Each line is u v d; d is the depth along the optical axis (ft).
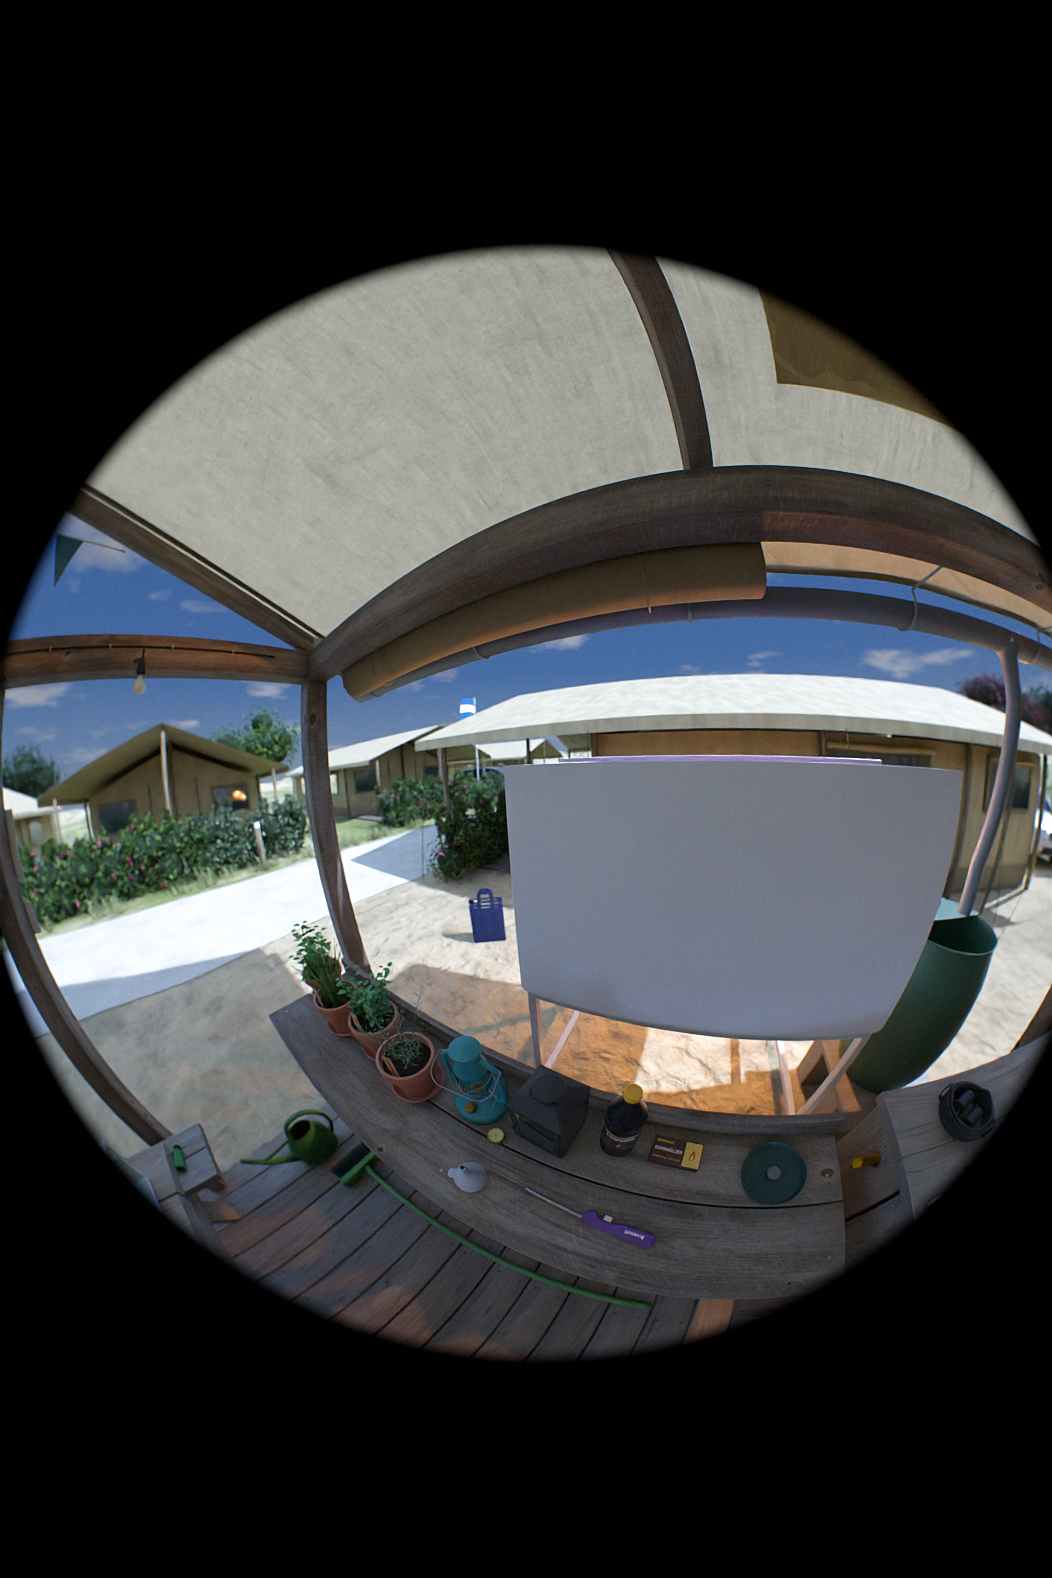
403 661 2.492
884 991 1.142
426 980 6.195
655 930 2.078
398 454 1.008
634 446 0.963
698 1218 0.493
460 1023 4.907
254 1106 1.845
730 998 1.833
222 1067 2.186
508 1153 1.142
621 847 2.119
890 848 1.166
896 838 1.136
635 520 1.080
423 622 2.144
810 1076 2.240
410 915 9.491
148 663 1.069
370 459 0.995
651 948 2.110
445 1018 5.014
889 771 1.130
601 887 2.238
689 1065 3.498
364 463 1.014
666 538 1.181
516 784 2.450
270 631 2.338
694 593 1.419
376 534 1.672
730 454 0.814
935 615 0.721
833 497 0.545
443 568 1.663
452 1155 1.085
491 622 1.980
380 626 2.058
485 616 1.964
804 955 1.531
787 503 0.695
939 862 0.925
